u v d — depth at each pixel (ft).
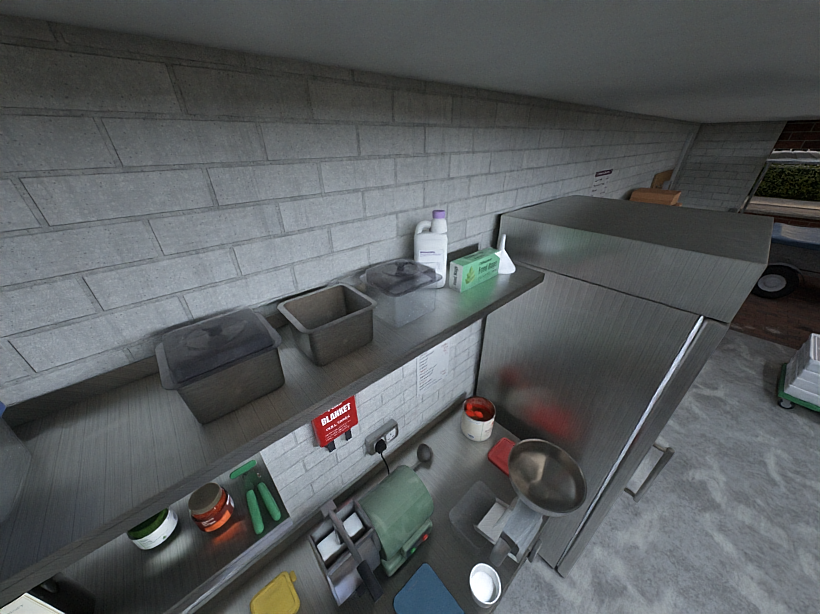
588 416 3.859
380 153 2.480
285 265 2.286
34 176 1.347
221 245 1.946
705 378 9.996
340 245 2.547
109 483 1.322
